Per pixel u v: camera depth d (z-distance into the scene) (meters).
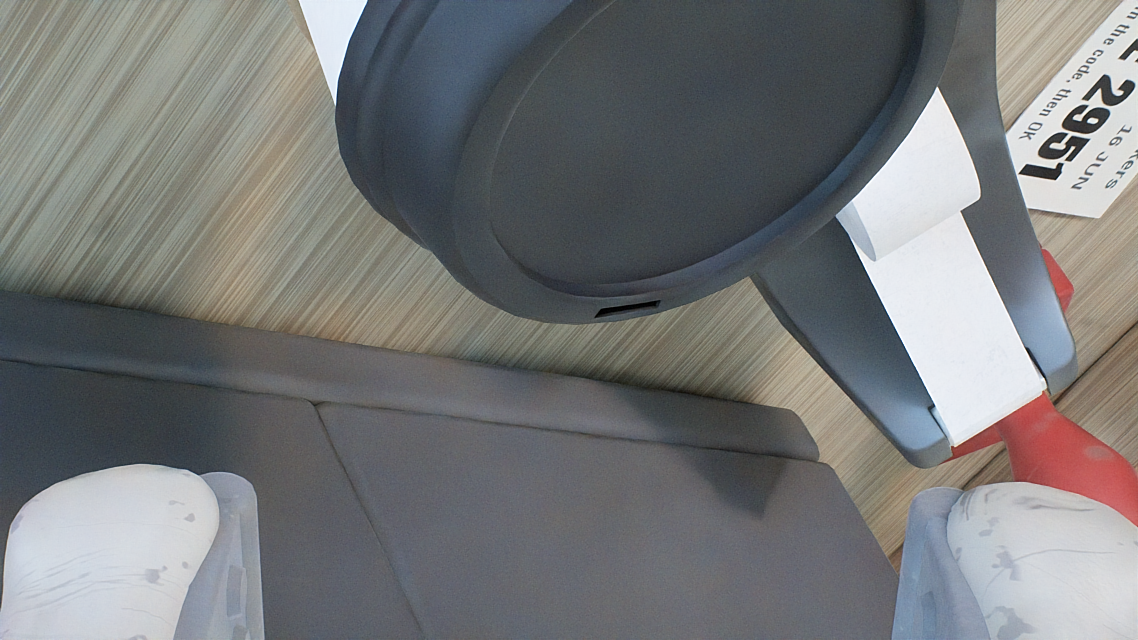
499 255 0.215
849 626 0.453
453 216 0.208
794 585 0.450
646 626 0.405
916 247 0.378
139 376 0.362
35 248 0.357
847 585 0.465
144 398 0.355
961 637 0.115
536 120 0.206
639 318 0.457
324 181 0.376
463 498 0.395
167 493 0.122
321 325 0.409
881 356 0.404
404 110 0.204
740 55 0.212
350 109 0.209
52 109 0.333
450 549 0.381
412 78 0.202
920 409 0.404
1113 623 0.116
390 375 0.407
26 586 0.117
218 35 0.337
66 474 0.331
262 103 0.354
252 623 0.128
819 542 0.470
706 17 0.206
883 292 0.382
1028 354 0.404
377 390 0.401
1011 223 0.400
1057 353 0.402
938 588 0.120
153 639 0.112
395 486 0.384
